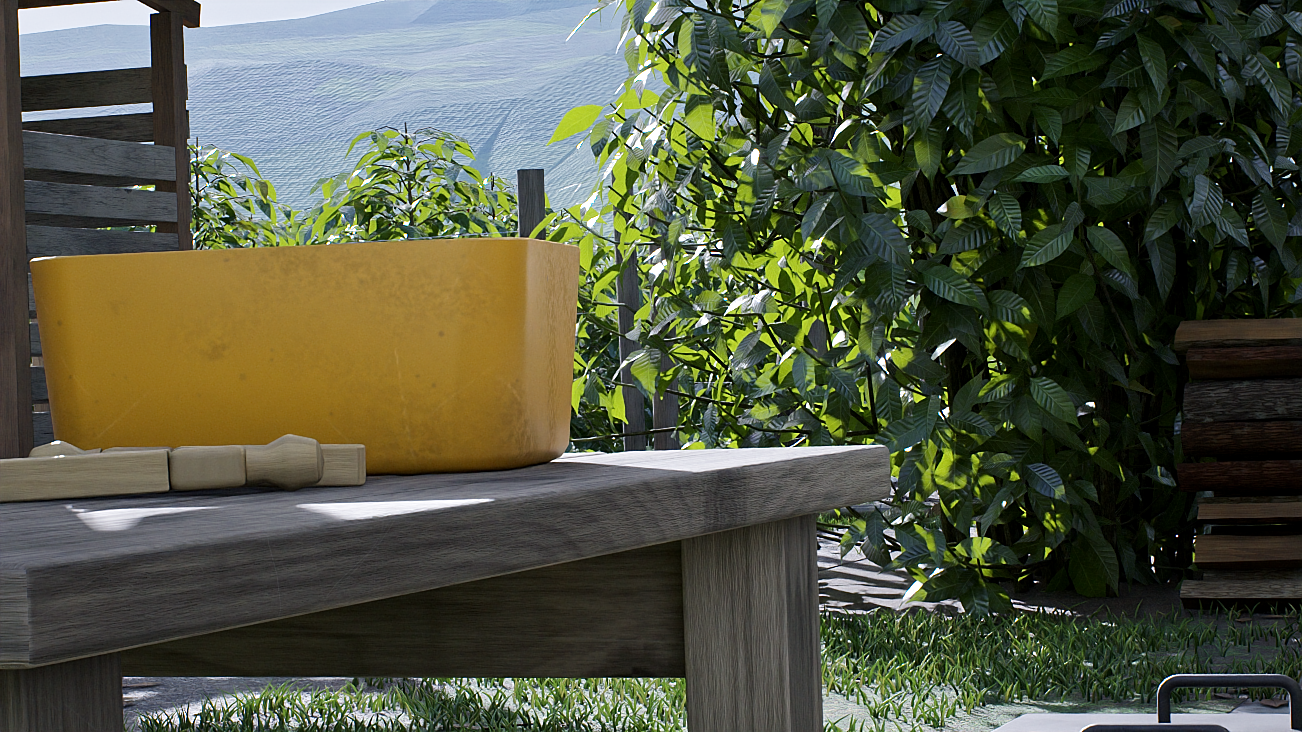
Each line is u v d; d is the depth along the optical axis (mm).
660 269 8598
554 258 1032
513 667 1123
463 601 1129
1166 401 8784
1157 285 8162
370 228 13029
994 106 7308
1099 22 7277
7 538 669
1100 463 7779
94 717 631
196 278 994
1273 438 7363
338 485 906
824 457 1056
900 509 8011
